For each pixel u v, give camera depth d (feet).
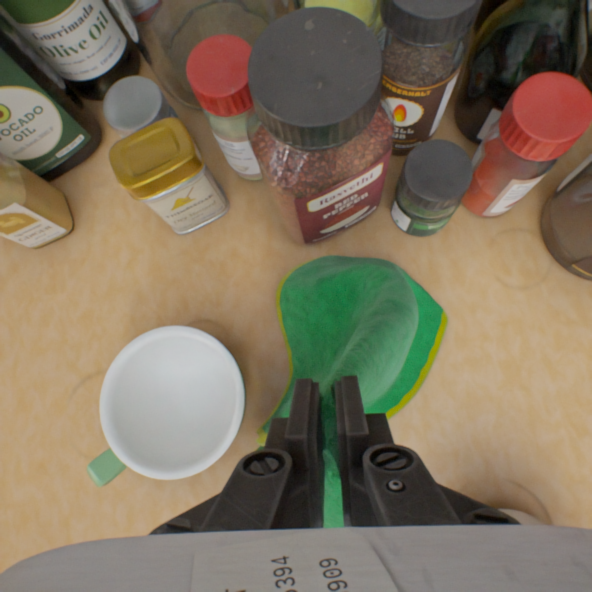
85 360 1.147
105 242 1.205
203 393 1.078
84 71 1.157
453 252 1.112
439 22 0.728
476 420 1.032
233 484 0.283
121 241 1.202
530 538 0.188
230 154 1.058
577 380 1.028
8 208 1.001
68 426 1.118
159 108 1.009
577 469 0.993
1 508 1.094
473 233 1.117
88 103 1.295
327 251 1.143
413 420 1.045
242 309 1.134
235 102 0.862
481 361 1.056
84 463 1.096
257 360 1.106
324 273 0.921
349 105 0.640
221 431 1.014
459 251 1.112
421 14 0.724
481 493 1.001
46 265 1.208
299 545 0.191
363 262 0.896
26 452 1.115
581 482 0.987
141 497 1.068
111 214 1.220
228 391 1.059
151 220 1.205
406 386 1.053
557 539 0.187
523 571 0.168
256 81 0.661
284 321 0.969
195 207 1.079
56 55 1.095
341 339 0.875
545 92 0.777
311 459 0.329
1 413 1.140
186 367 1.084
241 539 0.201
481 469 1.011
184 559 0.189
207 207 1.106
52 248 1.217
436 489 0.262
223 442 0.881
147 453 0.941
